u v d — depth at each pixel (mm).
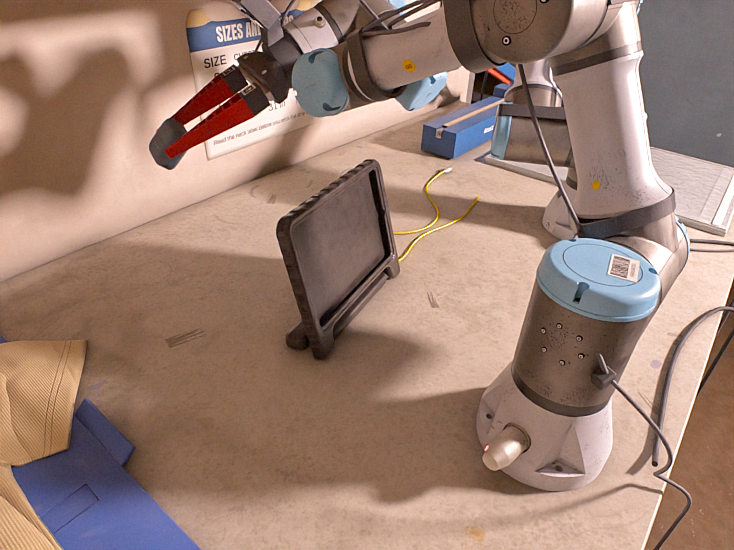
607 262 388
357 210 633
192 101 588
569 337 380
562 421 424
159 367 560
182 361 569
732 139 1997
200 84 809
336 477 457
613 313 357
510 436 435
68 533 393
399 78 449
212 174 899
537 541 414
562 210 817
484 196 951
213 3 771
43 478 432
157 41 726
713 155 2058
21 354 545
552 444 432
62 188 702
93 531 396
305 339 584
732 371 1871
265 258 749
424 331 628
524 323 430
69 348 569
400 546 407
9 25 578
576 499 446
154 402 519
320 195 548
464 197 944
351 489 448
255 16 519
